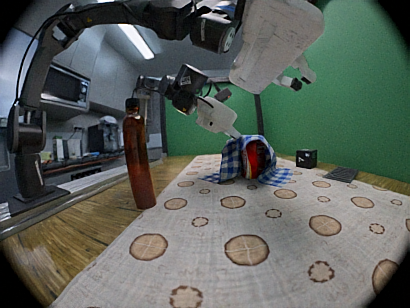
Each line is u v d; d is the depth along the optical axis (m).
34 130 0.088
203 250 0.097
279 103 0.642
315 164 0.302
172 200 0.220
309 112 0.400
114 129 1.262
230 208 0.179
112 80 1.202
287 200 0.168
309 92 0.372
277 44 0.090
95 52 0.703
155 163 0.616
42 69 0.074
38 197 0.079
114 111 1.489
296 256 0.064
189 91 0.258
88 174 0.675
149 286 0.050
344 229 0.062
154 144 2.562
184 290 0.051
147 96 0.523
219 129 0.272
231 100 0.980
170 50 1.466
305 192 0.177
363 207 0.069
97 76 0.931
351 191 0.118
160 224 0.143
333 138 0.285
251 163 0.291
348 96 0.191
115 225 0.127
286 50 0.090
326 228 0.079
